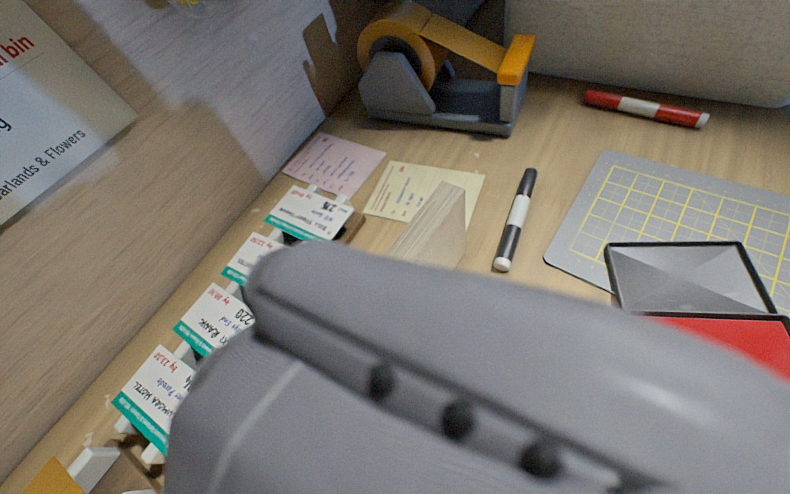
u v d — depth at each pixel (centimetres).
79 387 37.1
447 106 47.5
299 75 48.3
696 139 39.1
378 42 43.1
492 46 41.8
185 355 32.9
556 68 48.5
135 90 32.5
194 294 41.4
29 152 27.6
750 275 29.7
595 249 34.1
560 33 44.6
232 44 38.8
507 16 46.8
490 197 40.4
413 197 42.5
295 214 39.3
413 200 42.2
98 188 32.6
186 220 41.1
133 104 32.7
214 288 35.9
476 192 41.0
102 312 36.5
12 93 25.9
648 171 37.7
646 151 39.6
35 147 27.8
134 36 31.2
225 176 43.6
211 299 35.2
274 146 48.7
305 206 39.6
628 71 43.8
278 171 50.8
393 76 44.0
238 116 42.4
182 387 30.6
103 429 34.5
